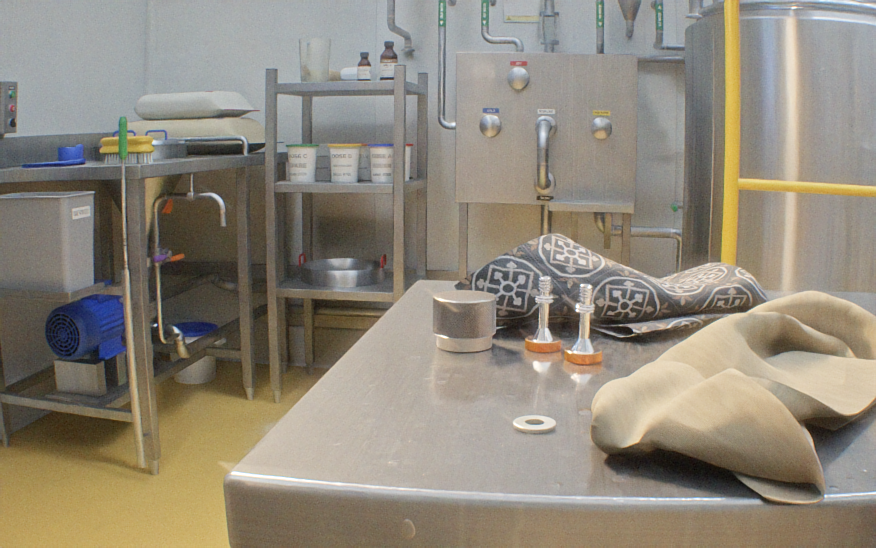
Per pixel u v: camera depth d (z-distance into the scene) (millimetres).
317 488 262
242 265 3051
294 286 3075
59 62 2865
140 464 2298
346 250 3547
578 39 3266
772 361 357
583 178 3084
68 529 1963
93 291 2219
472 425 319
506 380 379
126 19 3326
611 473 271
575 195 3098
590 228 3373
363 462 281
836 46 1827
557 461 283
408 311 524
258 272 3588
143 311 2292
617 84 3011
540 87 3058
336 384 370
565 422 322
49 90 2821
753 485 251
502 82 3077
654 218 3325
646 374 310
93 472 2355
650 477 267
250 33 3472
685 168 2317
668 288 479
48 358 2903
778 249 1976
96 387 2441
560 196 3107
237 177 3004
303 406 338
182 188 3626
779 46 1903
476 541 257
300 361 3636
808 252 1931
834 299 383
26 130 2701
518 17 3286
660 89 3244
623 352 428
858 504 240
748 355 338
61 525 1980
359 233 3527
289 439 300
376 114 3440
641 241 3347
